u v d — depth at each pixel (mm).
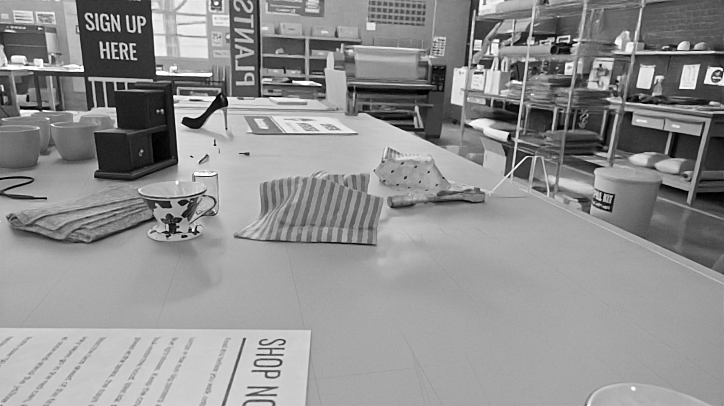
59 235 819
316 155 1663
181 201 826
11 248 788
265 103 3380
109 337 554
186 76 7293
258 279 717
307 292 684
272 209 974
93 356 519
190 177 1289
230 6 5677
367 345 563
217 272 734
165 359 519
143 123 1301
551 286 738
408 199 1104
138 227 906
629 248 914
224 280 709
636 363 553
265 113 2834
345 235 876
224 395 468
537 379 516
